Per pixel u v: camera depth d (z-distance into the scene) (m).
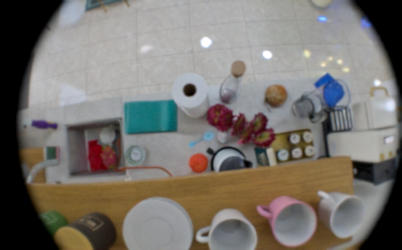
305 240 0.252
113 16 1.773
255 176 0.326
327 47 1.716
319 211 0.294
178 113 0.763
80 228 0.250
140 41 1.740
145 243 0.296
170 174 0.735
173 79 1.702
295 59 1.707
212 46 1.726
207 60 1.714
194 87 0.574
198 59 1.716
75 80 1.716
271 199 0.322
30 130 1.678
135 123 0.738
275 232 0.275
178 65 1.713
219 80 1.696
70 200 0.325
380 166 0.476
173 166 0.744
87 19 1.777
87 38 1.755
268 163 0.652
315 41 1.723
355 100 1.666
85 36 1.758
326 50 1.713
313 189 0.323
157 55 1.724
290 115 0.757
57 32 1.775
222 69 1.705
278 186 0.324
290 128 0.752
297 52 1.713
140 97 0.771
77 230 0.241
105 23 1.767
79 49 1.746
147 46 1.734
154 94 0.771
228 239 0.302
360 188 0.601
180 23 1.752
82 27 1.770
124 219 0.322
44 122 0.679
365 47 1.717
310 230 0.259
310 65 1.700
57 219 0.298
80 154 0.840
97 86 1.706
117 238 0.319
